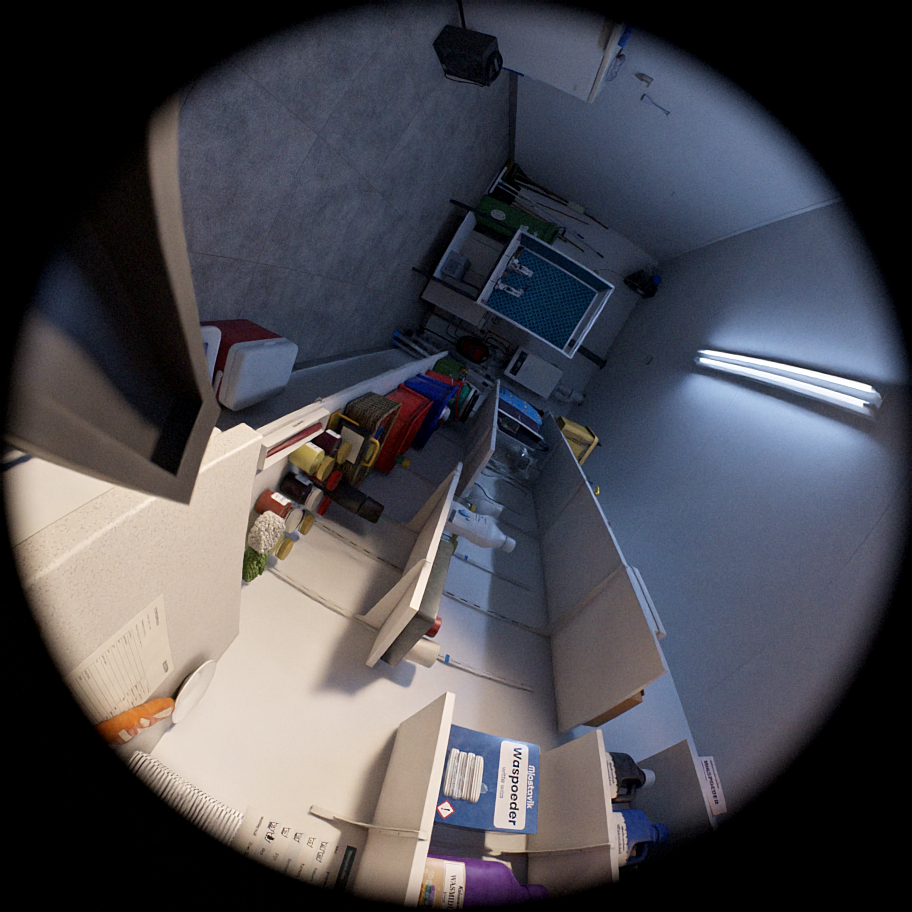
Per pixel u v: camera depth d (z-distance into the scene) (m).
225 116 0.501
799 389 1.044
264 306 1.326
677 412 2.124
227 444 0.308
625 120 1.562
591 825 0.317
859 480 0.646
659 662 0.557
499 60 0.935
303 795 0.339
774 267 1.426
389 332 3.438
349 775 0.414
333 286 1.827
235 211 0.814
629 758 0.501
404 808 0.305
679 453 1.909
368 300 2.448
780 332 1.291
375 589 0.887
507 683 0.783
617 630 0.750
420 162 1.688
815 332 1.022
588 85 0.997
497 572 1.217
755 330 1.523
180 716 0.312
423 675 0.712
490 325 4.181
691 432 1.871
